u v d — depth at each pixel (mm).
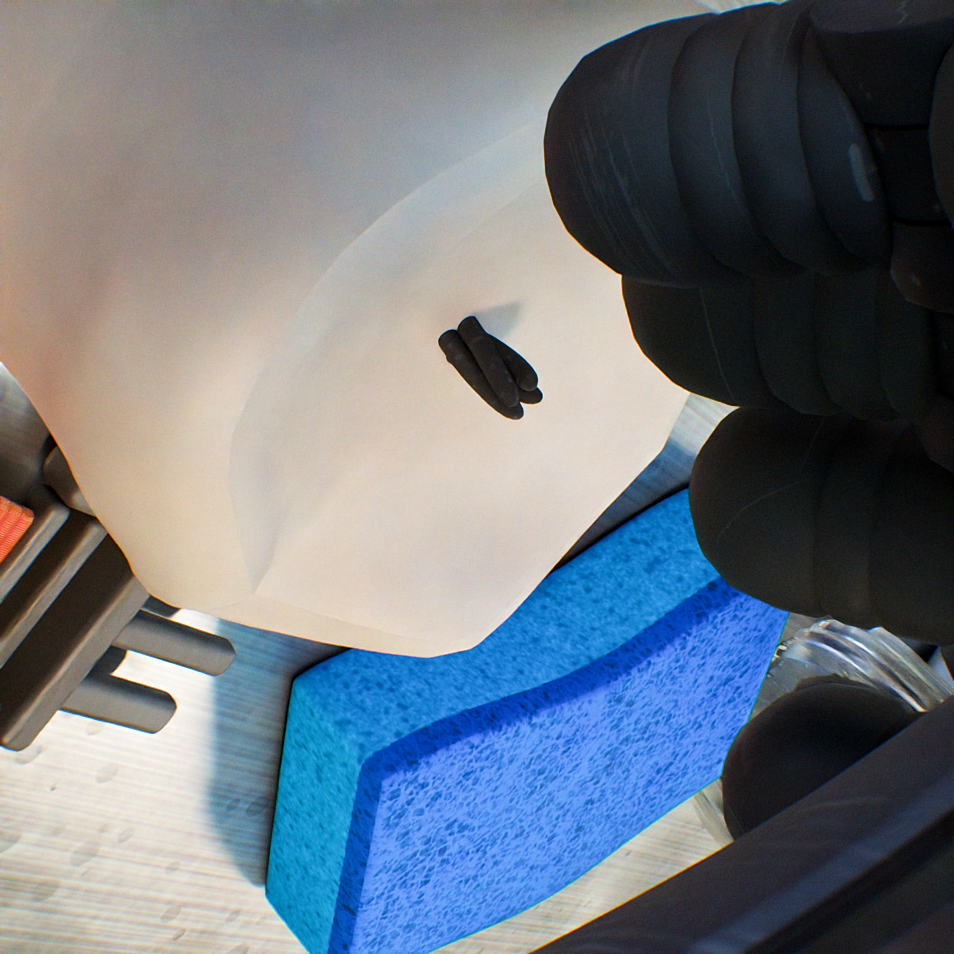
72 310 167
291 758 342
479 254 175
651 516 373
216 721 328
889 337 102
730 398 110
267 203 156
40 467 261
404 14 160
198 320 159
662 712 371
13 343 181
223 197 158
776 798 125
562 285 187
